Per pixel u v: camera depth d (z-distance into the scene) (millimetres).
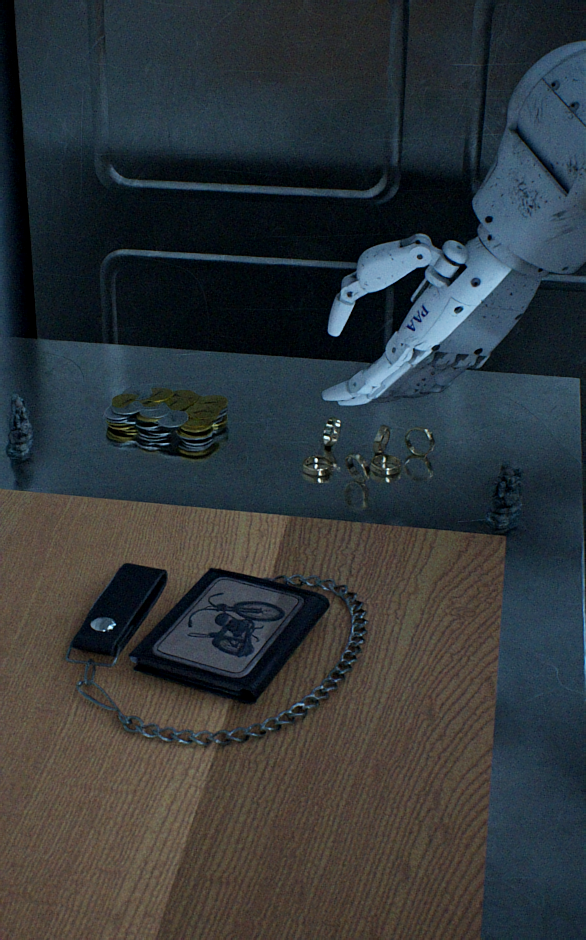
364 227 1527
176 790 785
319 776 793
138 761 806
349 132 1483
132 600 921
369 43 1438
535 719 837
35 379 1245
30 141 1560
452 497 1058
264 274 1575
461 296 952
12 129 1630
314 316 1586
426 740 818
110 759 808
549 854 742
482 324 981
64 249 1611
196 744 818
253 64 1471
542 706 847
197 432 1136
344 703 848
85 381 1240
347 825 759
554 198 889
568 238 900
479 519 1031
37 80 1527
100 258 1607
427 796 778
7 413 1190
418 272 1538
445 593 945
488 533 1014
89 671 879
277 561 982
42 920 706
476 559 980
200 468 1103
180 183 1546
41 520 1035
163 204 1562
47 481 1090
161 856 742
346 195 1512
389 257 948
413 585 954
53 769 802
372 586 954
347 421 1166
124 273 1609
